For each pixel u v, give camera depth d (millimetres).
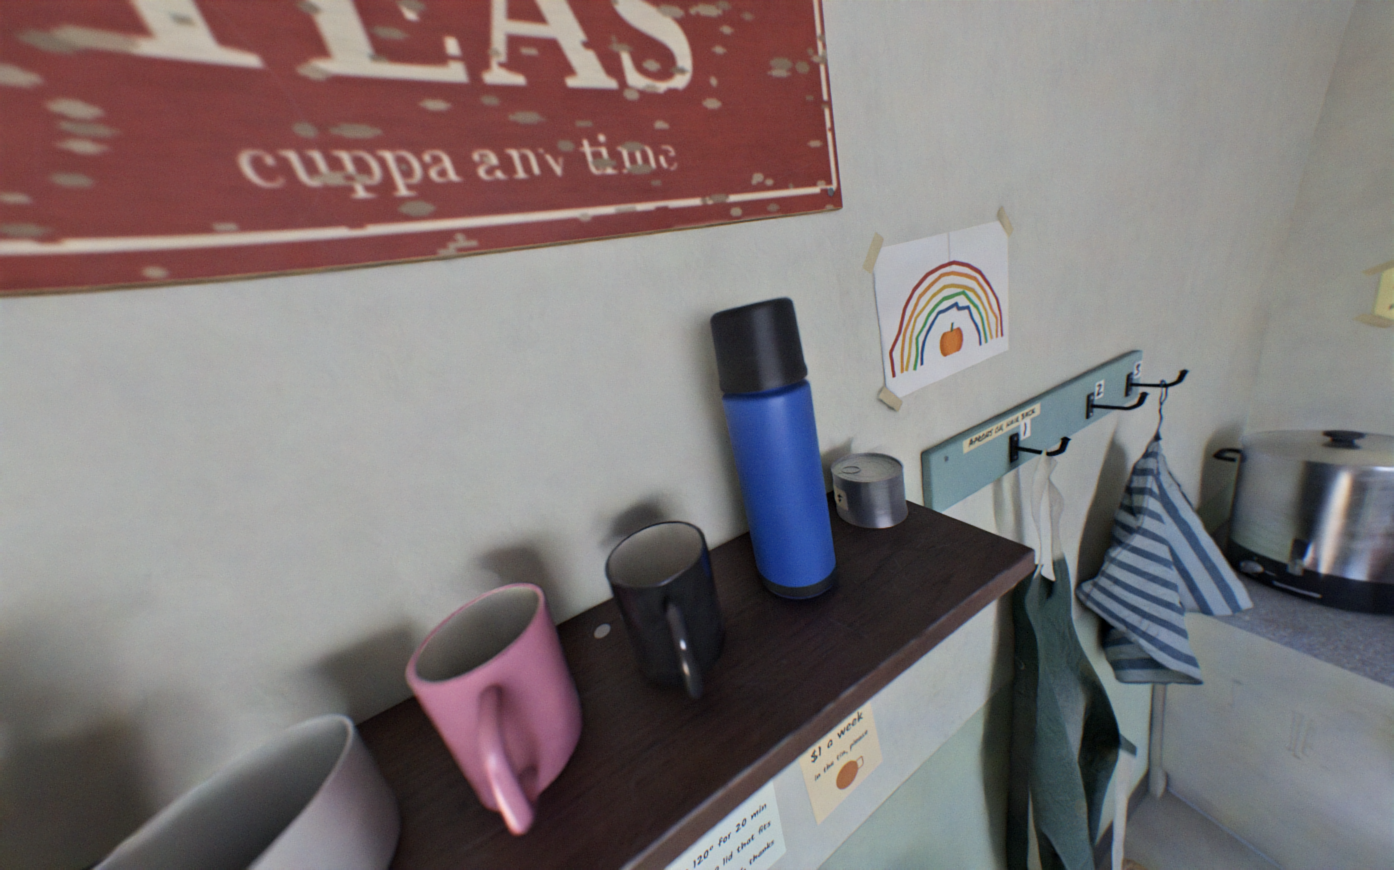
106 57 205
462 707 189
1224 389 1058
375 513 283
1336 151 975
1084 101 586
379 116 246
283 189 233
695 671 216
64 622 233
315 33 231
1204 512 1150
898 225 464
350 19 236
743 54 340
